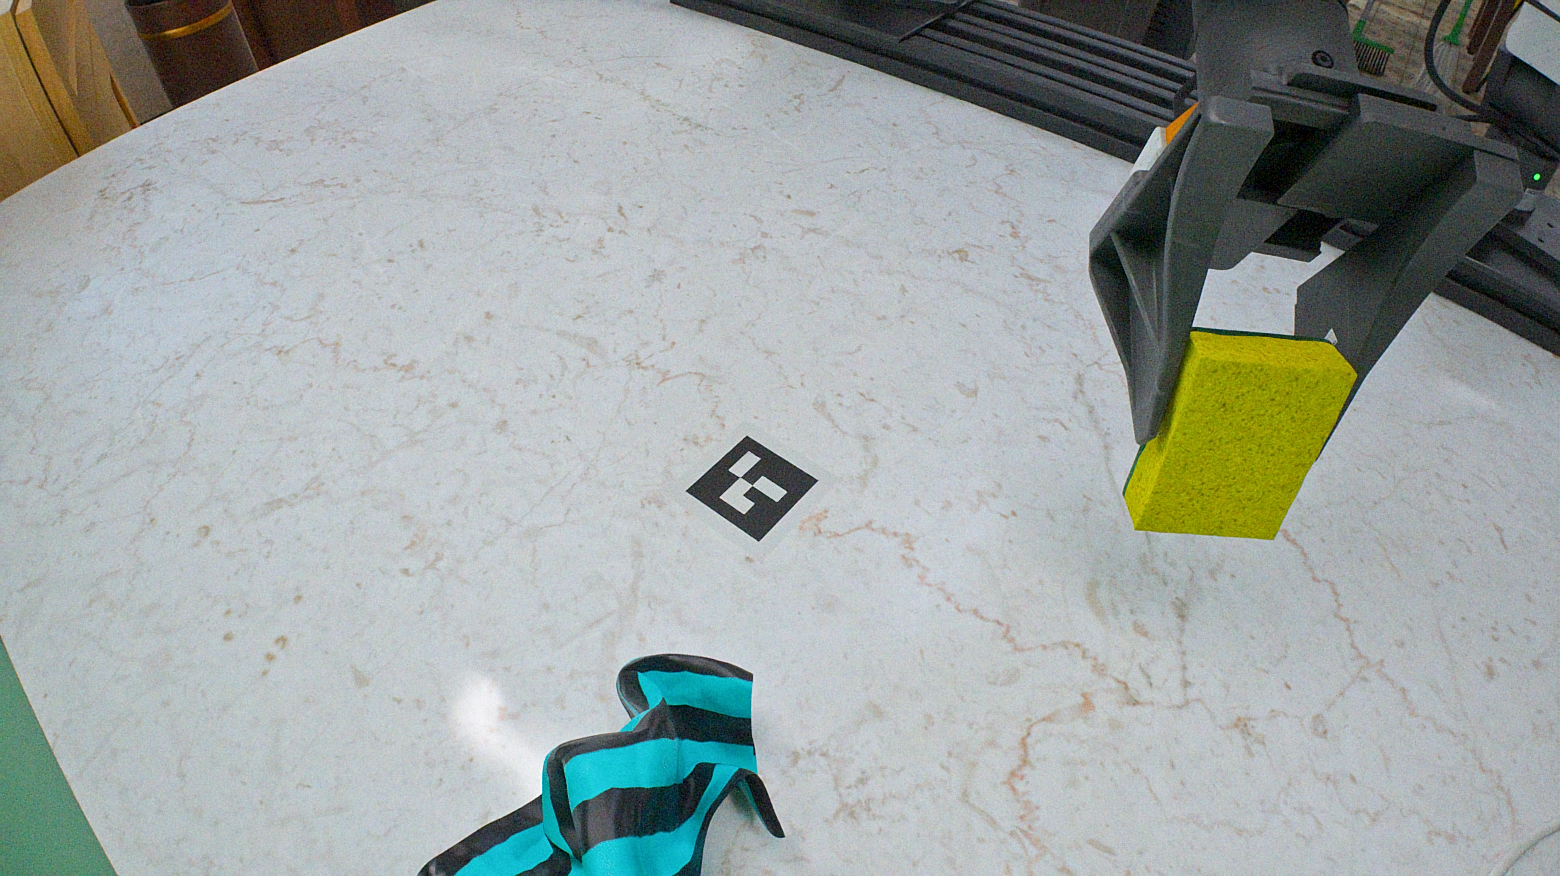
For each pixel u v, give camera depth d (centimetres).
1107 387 47.8
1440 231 22.6
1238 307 53.3
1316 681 35.1
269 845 29.7
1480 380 49.1
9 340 49.9
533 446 44.0
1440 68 241.0
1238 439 26.9
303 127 69.1
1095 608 37.8
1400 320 24.8
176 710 33.2
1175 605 37.9
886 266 55.5
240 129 69.3
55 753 31.3
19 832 22.9
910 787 32.2
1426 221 22.9
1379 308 24.8
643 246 56.6
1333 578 38.8
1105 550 40.0
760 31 82.7
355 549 39.3
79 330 50.5
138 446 43.5
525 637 36.4
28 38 62.4
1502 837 29.6
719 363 48.7
